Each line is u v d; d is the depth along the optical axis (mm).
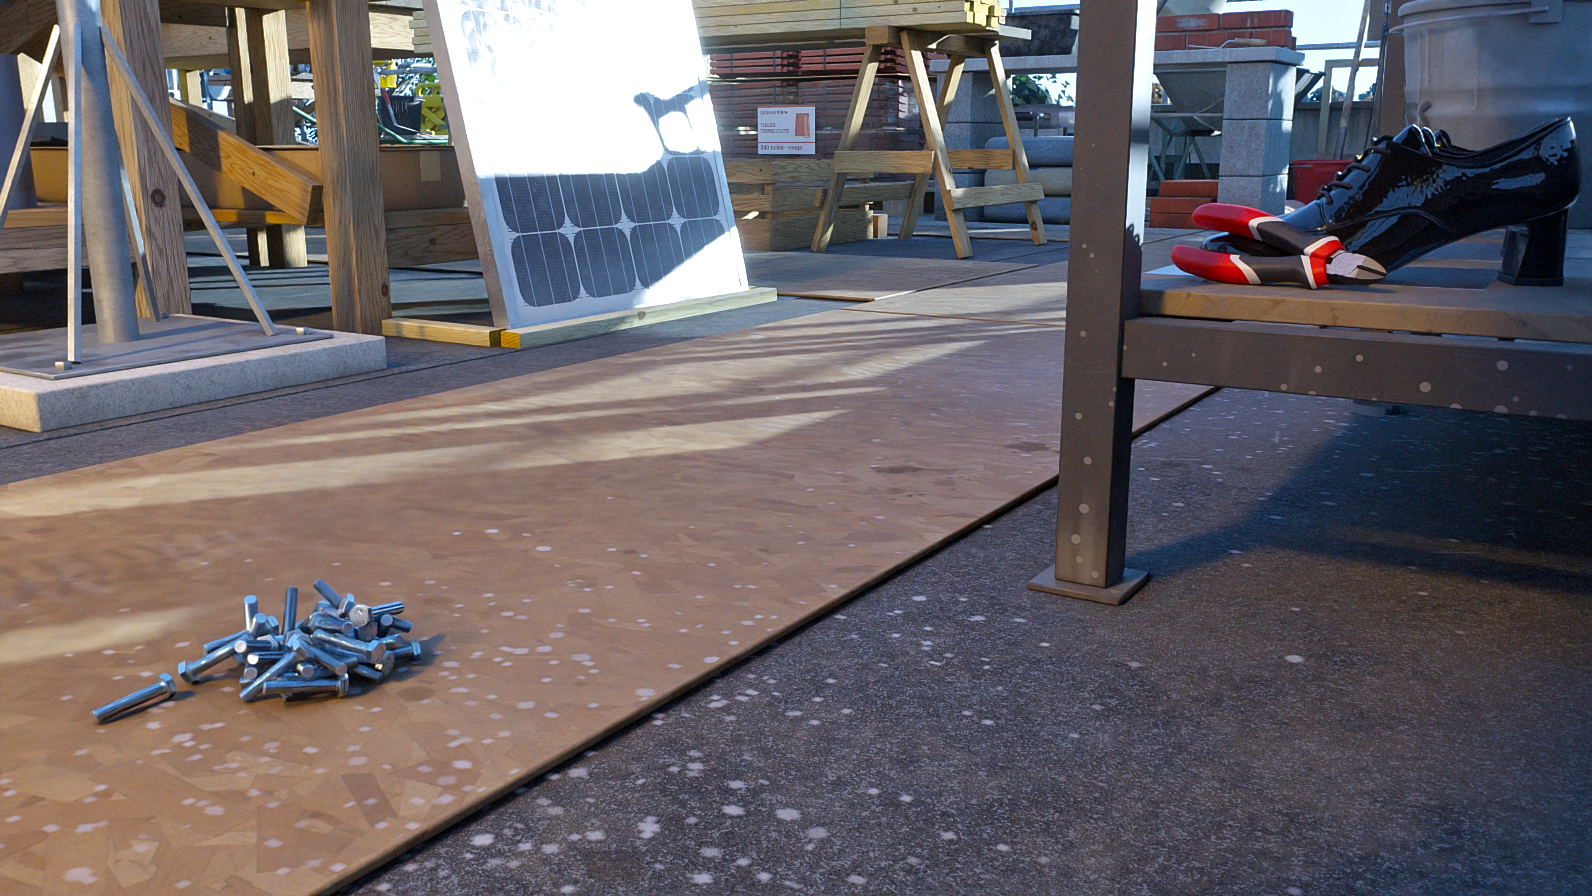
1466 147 1516
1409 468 1308
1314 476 1279
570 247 2260
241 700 755
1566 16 1426
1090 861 600
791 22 3703
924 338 2113
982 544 1069
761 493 1191
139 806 635
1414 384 810
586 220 2300
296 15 4848
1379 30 6366
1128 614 911
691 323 2370
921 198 4274
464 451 1358
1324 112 6593
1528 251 932
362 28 2124
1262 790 664
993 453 1338
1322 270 910
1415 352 806
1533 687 787
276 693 764
